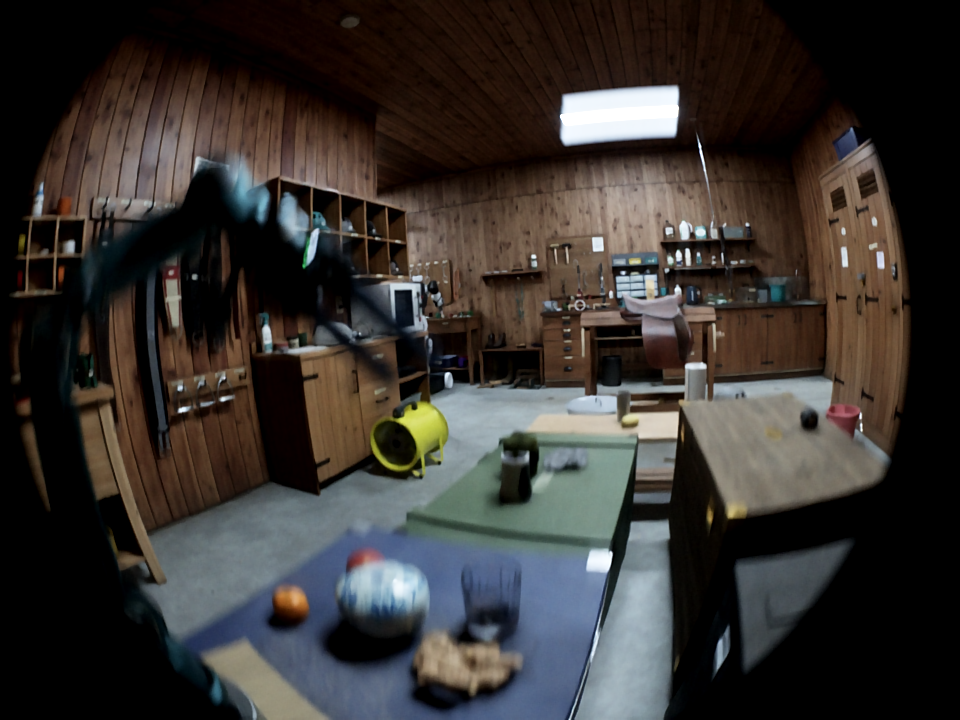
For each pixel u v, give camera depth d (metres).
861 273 1.807
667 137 4.234
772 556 0.563
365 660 0.405
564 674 0.358
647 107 3.325
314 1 1.738
